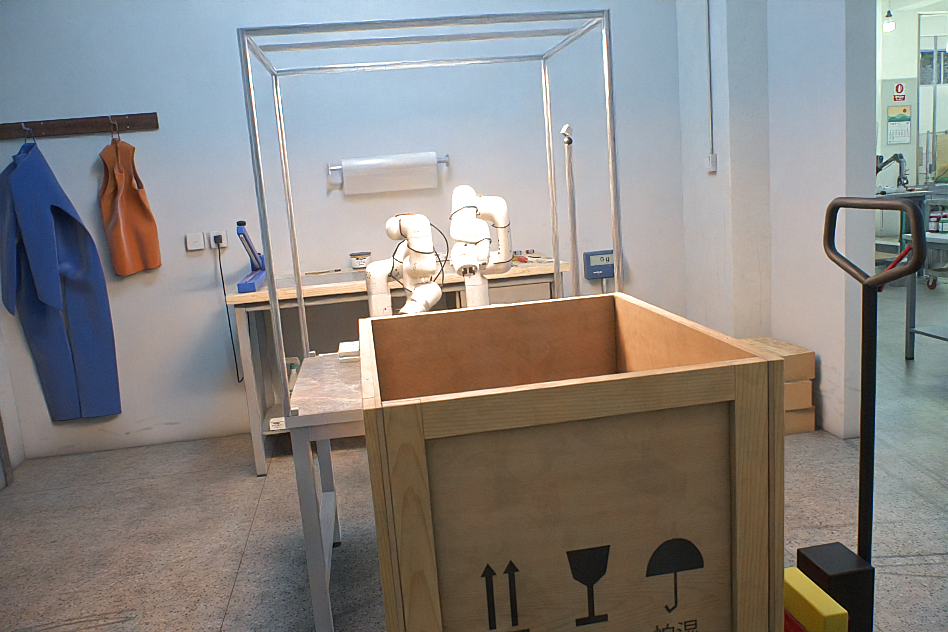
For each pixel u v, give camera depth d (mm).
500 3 4089
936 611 2138
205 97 3934
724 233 3962
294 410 2041
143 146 3924
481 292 2678
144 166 3941
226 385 4189
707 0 3849
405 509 1194
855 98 3219
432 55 4078
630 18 4211
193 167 3980
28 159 3742
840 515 2758
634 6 4203
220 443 4117
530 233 4318
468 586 1254
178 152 3956
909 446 3333
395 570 1207
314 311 4199
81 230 3882
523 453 1231
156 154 3941
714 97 3912
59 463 3983
